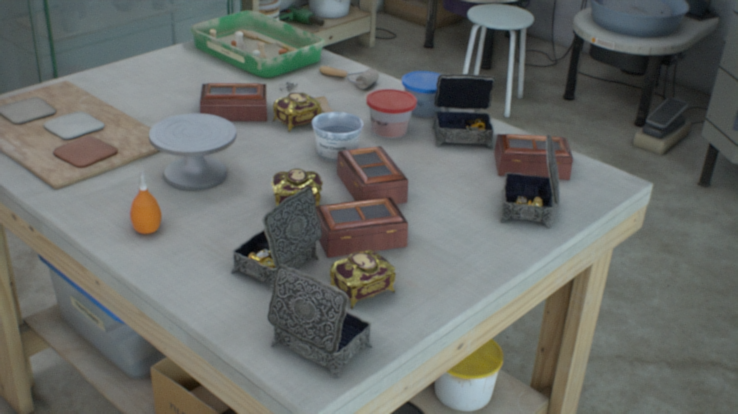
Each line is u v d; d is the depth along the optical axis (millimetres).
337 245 1679
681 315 3012
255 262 1586
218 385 1507
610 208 1896
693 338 2909
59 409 2505
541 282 1763
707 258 3318
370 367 1432
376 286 1571
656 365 2786
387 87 2385
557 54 5030
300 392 1375
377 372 1424
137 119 2152
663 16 4024
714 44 4537
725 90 3560
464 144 2120
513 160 1969
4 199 1880
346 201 1870
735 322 2993
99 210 1794
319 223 1643
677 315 3011
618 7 4190
